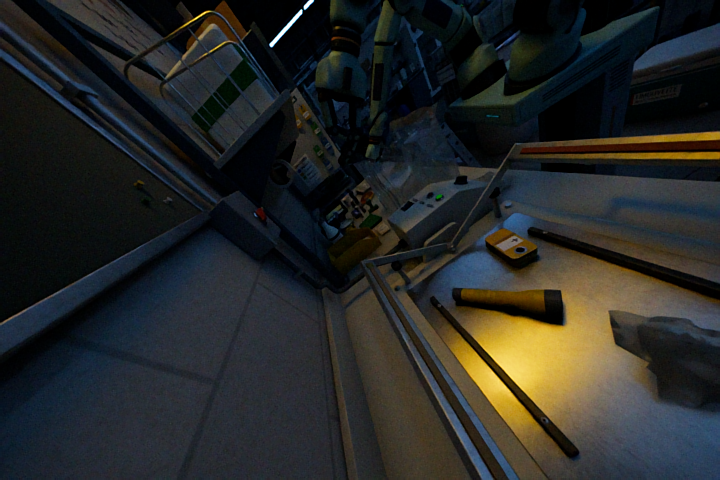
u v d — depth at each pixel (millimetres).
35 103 233
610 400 211
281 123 455
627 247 284
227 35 1123
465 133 2400
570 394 230
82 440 126
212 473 164
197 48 472
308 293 547
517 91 593
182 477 150
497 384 274
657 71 1150
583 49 527
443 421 185
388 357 431
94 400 139
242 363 250
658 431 185
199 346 221
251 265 407
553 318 283
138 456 139
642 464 179
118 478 127
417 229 483
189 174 438
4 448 106
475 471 148
